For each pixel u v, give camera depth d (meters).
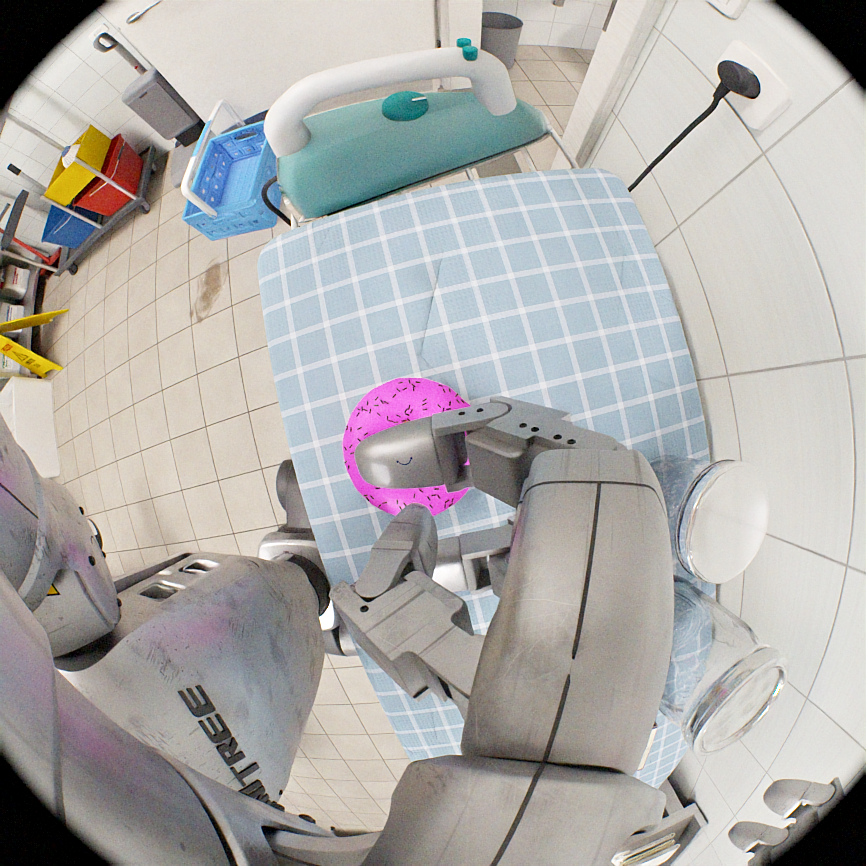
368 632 0.090
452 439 0.143
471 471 0.132
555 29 0.966
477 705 0.056
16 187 0.497
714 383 0.407
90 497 1.257
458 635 0.085
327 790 1.269
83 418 1.245
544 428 0.114
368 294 0.308
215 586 0.221
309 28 0.616
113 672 0.098
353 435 0.278
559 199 0.299
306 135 0.240
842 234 0.126
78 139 0.582
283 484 0.499
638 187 0.415
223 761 0.126
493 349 0.306
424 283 0.306
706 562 0.195
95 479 1.251
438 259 0.305
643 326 0.300
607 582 0.060
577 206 0.298
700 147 0.253
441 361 0.307
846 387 0.179
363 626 0.092
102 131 0.729
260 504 1.218
